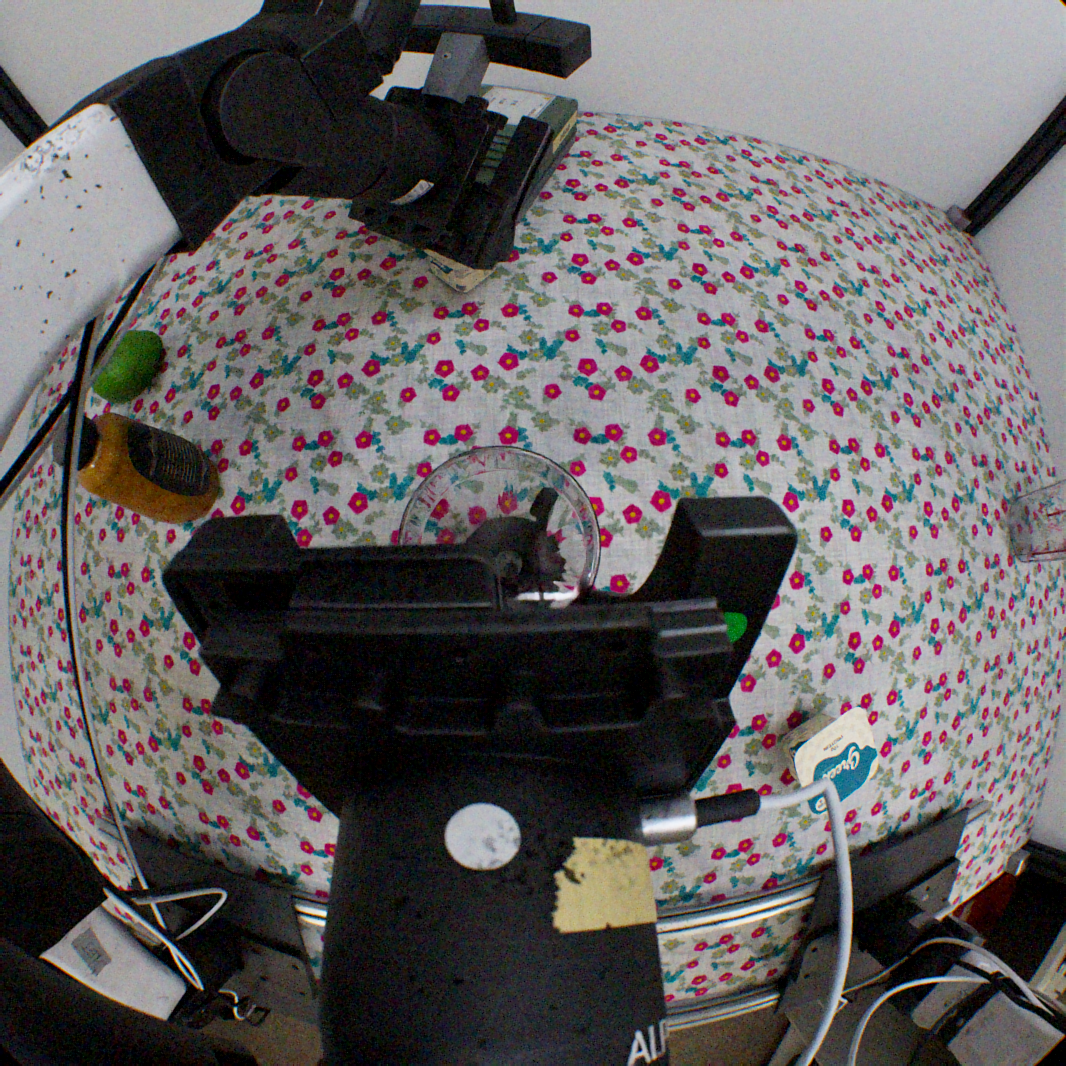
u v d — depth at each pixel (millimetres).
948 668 291
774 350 337
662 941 259
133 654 297
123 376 276
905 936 174
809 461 321
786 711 291
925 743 280
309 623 55
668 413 327
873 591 304
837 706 290
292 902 245
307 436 326
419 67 318
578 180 368
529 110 315
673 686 56
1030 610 295
